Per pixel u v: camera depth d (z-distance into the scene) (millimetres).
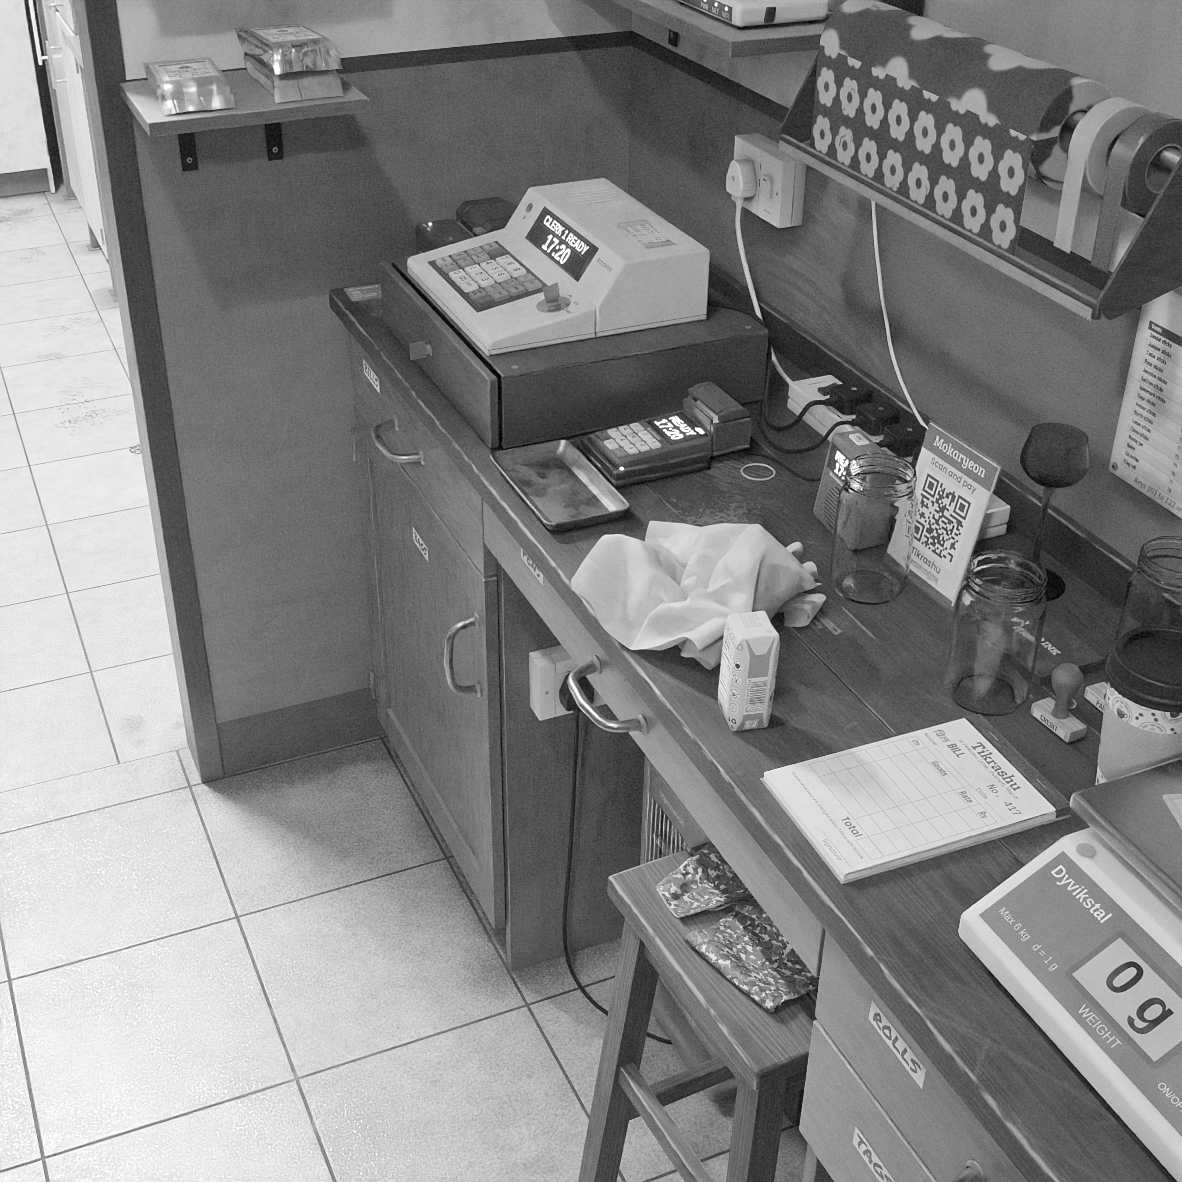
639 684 1462
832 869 1228
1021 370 1640
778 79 1957
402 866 2483
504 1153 2022
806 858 1241
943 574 1553
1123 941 1067
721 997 1513
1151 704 1193
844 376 1936
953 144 1447
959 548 1531
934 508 1559
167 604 2541
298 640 2596
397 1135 2044
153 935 2345
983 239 1437
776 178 1944
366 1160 2009
